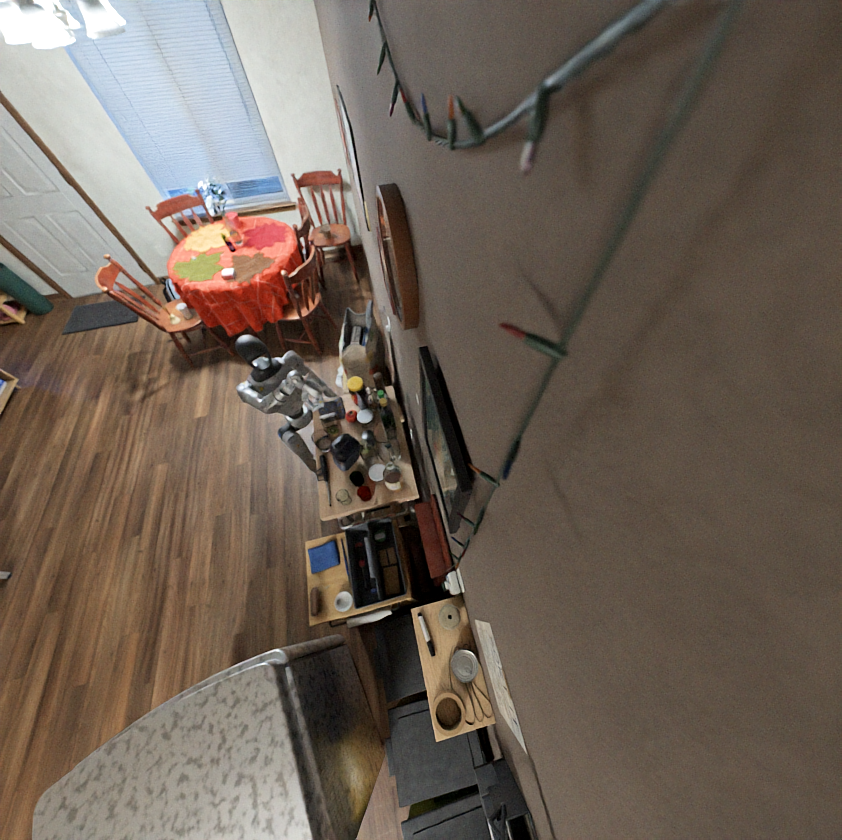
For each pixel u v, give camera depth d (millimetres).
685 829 167
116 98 2510
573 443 191
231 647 1911
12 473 2523
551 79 129
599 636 212
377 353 2177
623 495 157
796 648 95
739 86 79
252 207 3282
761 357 87
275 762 944
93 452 2600
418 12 287
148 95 2535
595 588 203
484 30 187
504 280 234
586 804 312
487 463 395
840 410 74
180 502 2370
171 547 2210
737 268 88
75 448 2623
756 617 105
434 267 443
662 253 109
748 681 113
